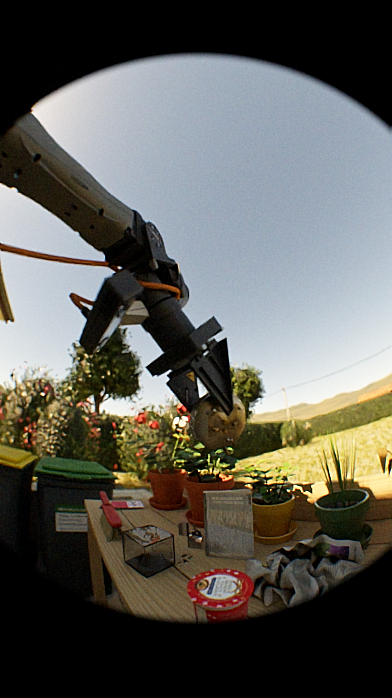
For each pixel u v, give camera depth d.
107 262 0.205
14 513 0.387
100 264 0.196
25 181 0.083
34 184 0.090
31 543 0.461
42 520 0.461
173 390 0.235
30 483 0.691
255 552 0.223
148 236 0.203
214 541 0.246
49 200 0.112
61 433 2.037
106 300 0.143
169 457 3.303
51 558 0.352
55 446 1.946
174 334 0.220
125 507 0.482
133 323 0.218
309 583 0.082
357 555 0.090
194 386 0.263
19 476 0.518
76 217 0.142
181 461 0.662
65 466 0.753
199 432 0.207
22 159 0.065
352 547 0.106
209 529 0.266
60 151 0.088
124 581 0.130
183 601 0.100
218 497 0.302
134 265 0.216
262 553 0.214
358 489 0.225
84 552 0.480
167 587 0.130
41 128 0.061
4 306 2.017
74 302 0.181
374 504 0.200
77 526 0.554
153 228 0.222
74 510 0.598
